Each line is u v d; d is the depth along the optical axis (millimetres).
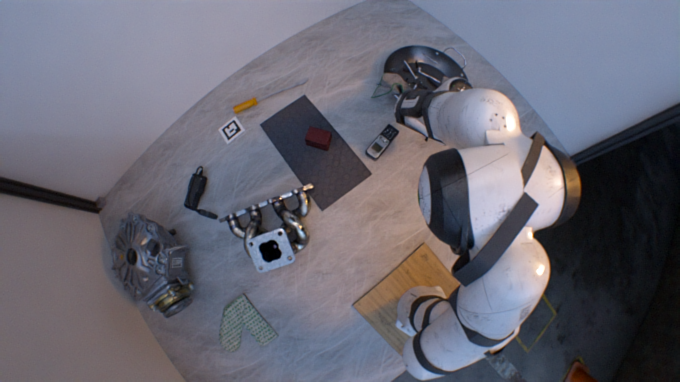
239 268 771
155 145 874
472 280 245
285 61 952
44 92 366
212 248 784
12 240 352
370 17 1019
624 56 425
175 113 864
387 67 892
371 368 696
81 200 697
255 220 738
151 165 853
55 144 483
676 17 247
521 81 882
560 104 769
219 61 832
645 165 1680
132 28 464
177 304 600
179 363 677
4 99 283
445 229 249
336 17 1018
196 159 856
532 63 770
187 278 688
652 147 1743
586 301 1384
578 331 1327
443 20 1001
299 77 931
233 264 774
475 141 288
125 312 643
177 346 694
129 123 704
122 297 677
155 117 792
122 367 472
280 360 700
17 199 416
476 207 231
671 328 991
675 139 1796
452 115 319
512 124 265
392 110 896
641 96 440
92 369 380
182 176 842
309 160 848
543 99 835
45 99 379
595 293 1394
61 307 408
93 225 737
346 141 868
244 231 752
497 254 222
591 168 1657
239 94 917
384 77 826
